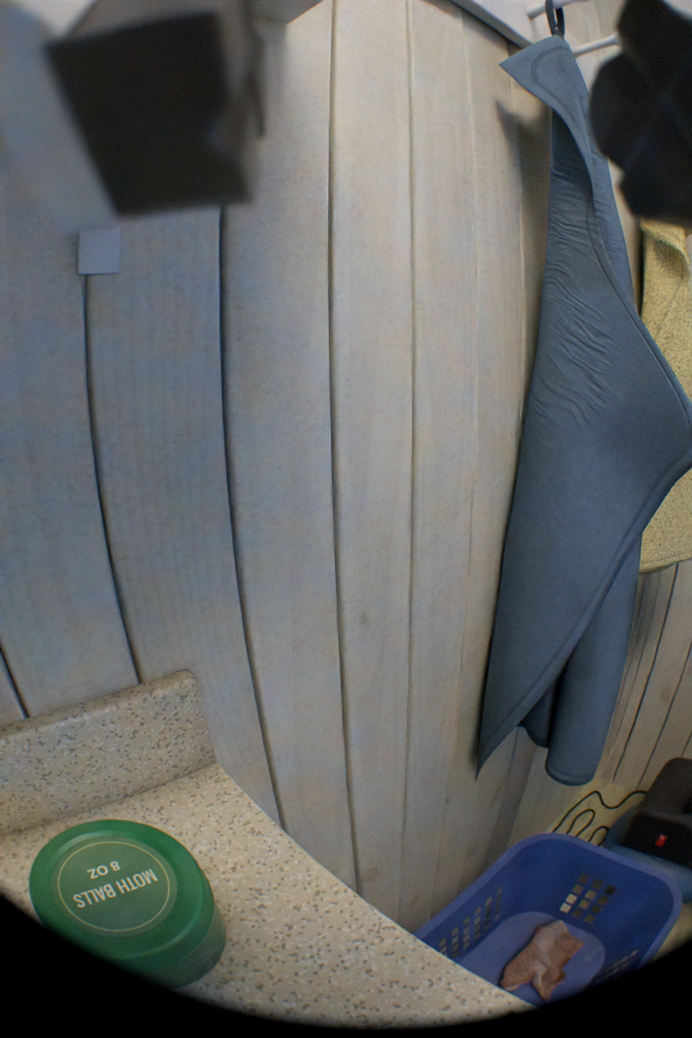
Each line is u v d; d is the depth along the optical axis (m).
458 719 0.557
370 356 0.380
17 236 0.201
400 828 0.519
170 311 0.271
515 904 0.766
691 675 0.989
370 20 0.325
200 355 0.288
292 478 0.347
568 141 0.439
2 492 0.216
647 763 1.077
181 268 0.270
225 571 0.319
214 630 0.317
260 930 0.172
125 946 0.113
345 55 0.317
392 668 0.451
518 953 0.651
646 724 1.079
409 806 0.521
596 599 0.477
